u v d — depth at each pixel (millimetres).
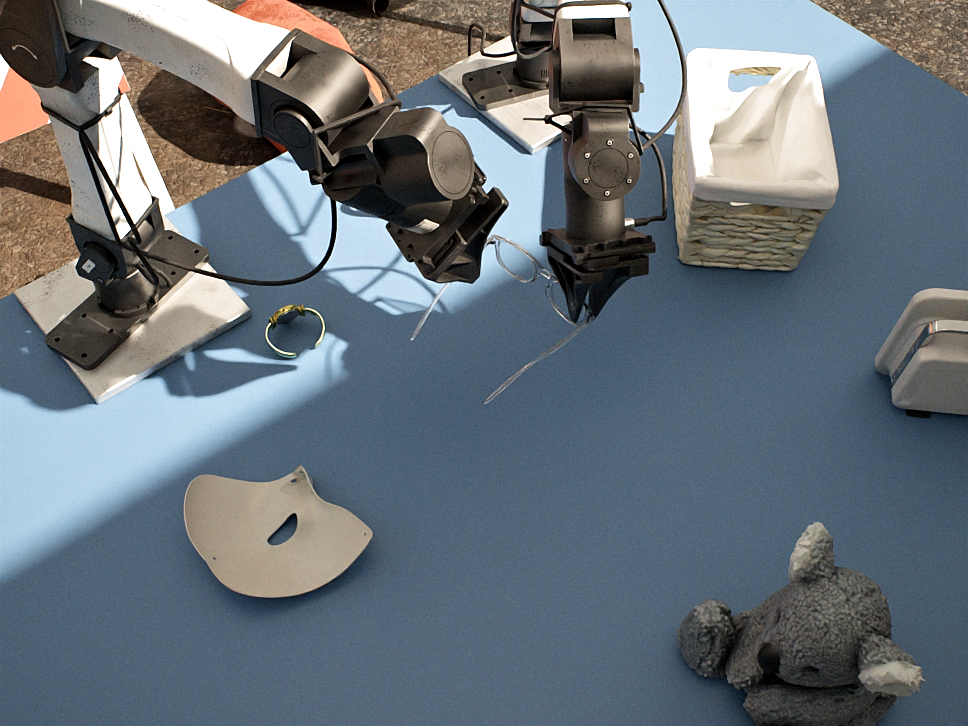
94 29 882
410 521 1104
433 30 2856
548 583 1066
